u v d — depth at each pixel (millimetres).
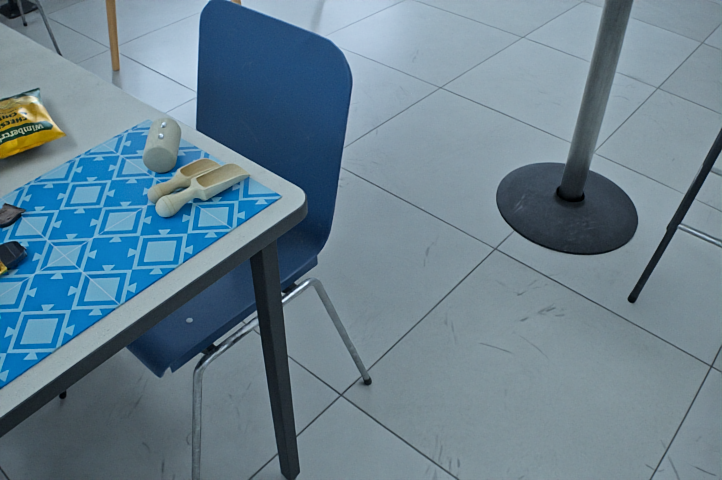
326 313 1696
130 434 1417
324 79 1086
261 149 1254
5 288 731
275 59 1146
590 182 2093
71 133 980
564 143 2300
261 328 1027
